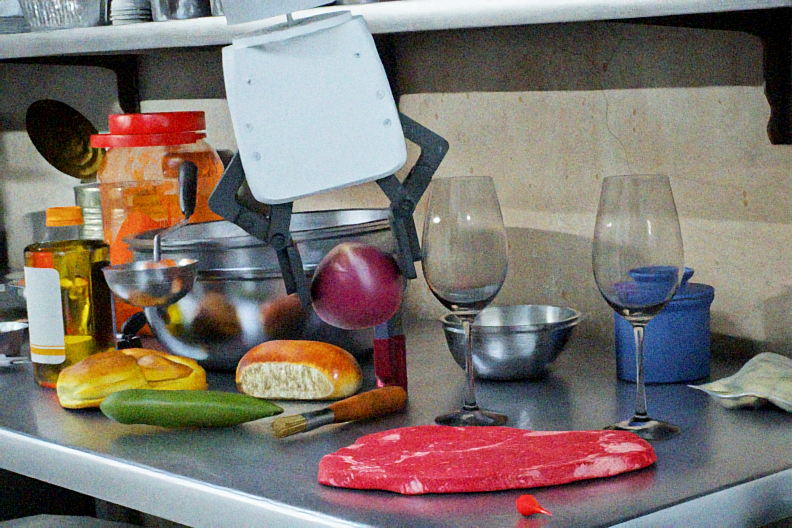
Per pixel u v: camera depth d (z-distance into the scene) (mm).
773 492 1326
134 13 2019
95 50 2049
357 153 1018
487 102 2084
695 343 1703
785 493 1337
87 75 2778
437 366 1855
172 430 1574
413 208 1041
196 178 2088
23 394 1786
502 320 1846
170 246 1802
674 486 1292
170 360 1707
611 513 1222
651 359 1699
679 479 1313
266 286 1779
